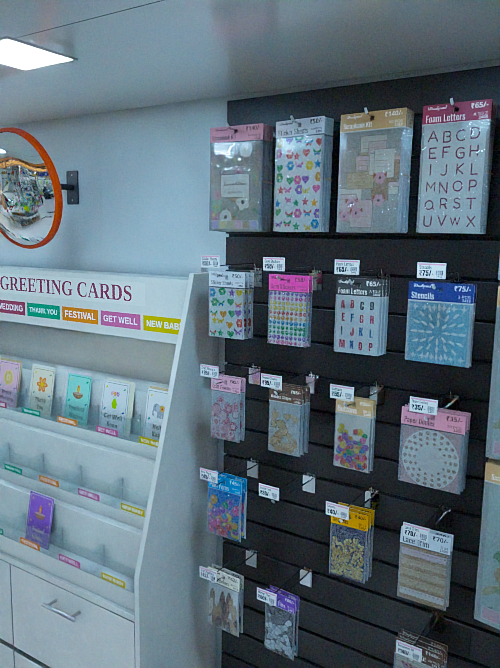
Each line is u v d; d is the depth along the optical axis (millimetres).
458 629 1645
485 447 1552
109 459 2009
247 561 2007
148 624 1831
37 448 2209
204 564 2045
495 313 1502
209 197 1774
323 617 1875
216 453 2042
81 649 1957
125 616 1825
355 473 1759
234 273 1720
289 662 1964
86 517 1974
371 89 1606
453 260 1542
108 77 1678
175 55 1465
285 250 1800
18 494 2160
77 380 2172
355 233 1676
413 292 1451
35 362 2451
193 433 1927
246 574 2019
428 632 1616
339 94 1655
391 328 1651
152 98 1925
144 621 1814
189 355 1873
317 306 1782
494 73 1441
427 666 1536
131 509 1898
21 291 2309
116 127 2129
